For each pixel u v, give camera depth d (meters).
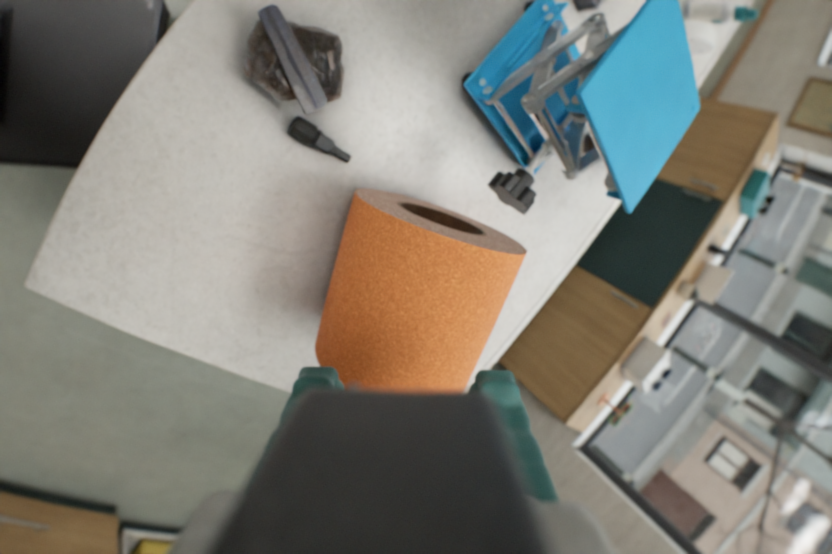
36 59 0.493
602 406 1.793
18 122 0.523
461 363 0.298
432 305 0.262
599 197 0.548
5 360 0.865
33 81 0.508
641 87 0.251
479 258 0.253
